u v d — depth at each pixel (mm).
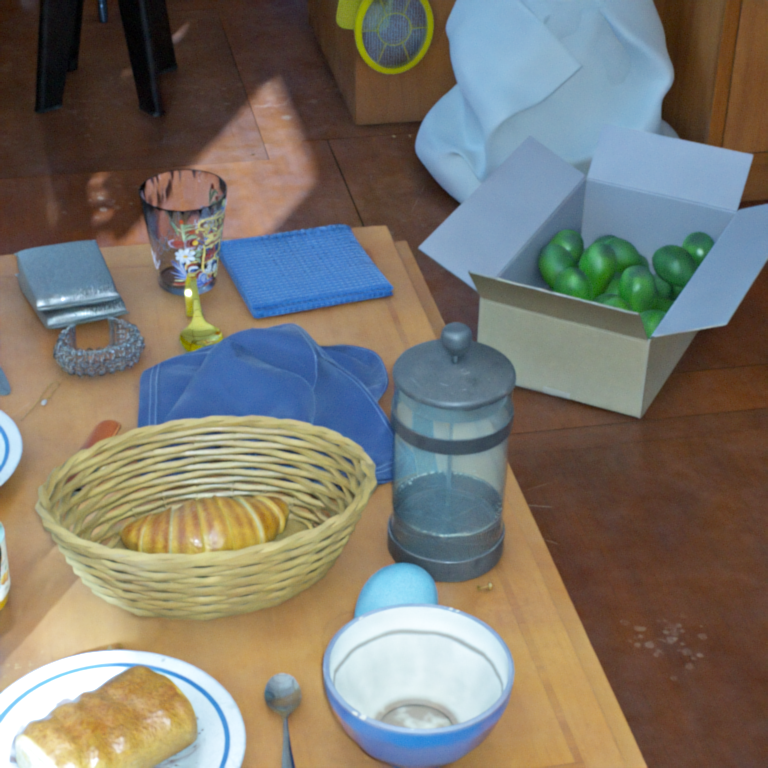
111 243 3403
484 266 3009
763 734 2324
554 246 3129
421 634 1311
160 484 1490
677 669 2426
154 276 1853
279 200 3570
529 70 3403
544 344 2944
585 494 2759
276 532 1445
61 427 1617
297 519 1501
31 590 1424
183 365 1679
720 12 3390
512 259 3061
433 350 1401
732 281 2929
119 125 3849
